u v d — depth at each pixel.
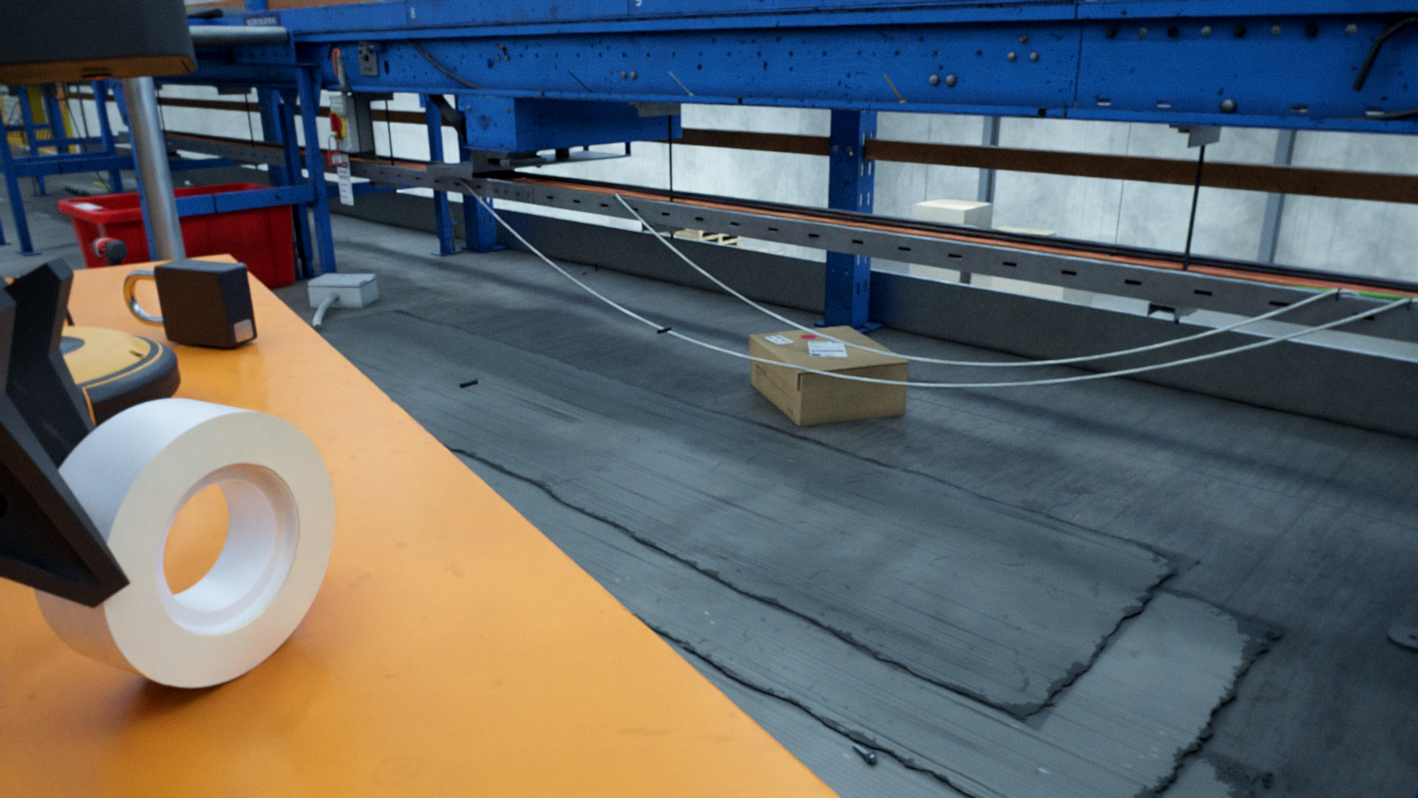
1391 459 1.795
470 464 1.785
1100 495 1.659
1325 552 1.463
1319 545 1.484
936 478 1.722
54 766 0.257
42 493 0.229
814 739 1.069
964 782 0.999
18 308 0.270
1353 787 0.994
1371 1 1.156
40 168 3.770
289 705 0.281
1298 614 1.303
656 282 3.224
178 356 0.611
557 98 2.215
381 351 2.470
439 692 0.287
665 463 1.783
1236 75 1.298
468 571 0.354
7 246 3.949
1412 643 1.227
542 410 2.053
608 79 2.124
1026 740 1.059
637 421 1.989
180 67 0.253
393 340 2.566
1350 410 1.954
